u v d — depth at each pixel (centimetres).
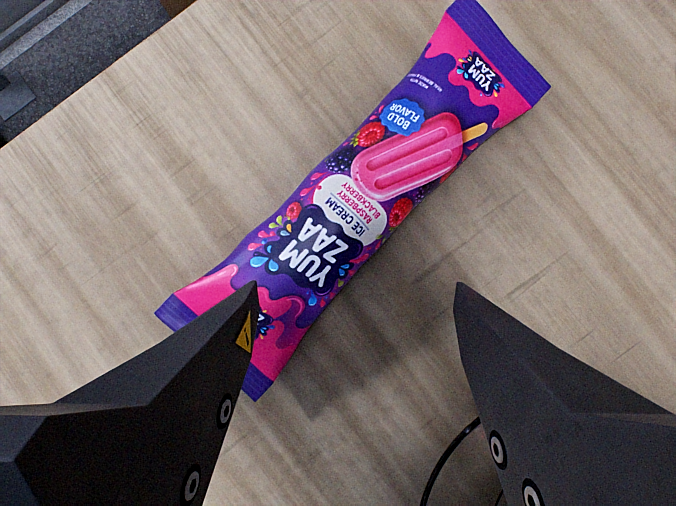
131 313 21.1
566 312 20.8
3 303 21.3
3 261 21.4
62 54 111.1
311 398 20.8
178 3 86.9
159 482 7.8
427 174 18.6
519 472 8.9
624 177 21.1
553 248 21.0
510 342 9.1
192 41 21.8
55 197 21.5
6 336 21.2
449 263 21.0
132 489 7.0
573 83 21.4
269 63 21.7
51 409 6.1
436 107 18.2
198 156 21.5
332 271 18.2
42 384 21.0
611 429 6.1
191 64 21.8
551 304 20.8
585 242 21.0
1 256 21.4
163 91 21.7
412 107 18.2
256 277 17.9
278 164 21.4
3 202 21.5
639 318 20.7
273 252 17.9
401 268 21.0
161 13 111.3
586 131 21.2
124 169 21.5
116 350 21.1
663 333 20.7
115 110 21.7
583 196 21.1
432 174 18.7
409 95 18.4
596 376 7.9
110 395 7.5
